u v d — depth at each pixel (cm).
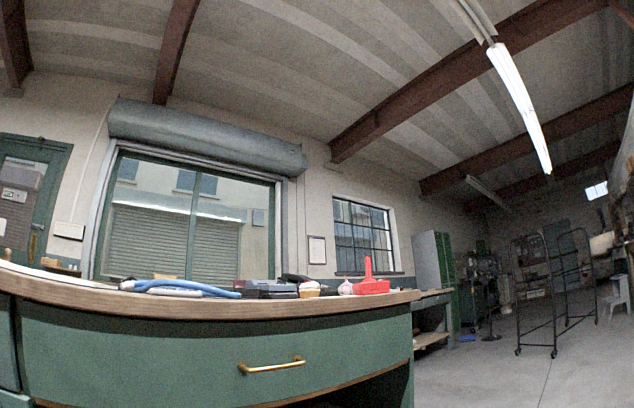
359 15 164.9
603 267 368.8
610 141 277.1
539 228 565.2
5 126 101.7
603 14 79.5
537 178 447.2
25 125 119.6
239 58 201.1
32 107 125.0
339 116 294.3
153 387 27.3
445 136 333.1
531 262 569.4
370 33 182.4
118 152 193.6
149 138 191.5
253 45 189.1
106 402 21.6
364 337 54.1
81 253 144.2
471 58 182.1
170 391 28.6
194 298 38.0
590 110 209.0
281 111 280.1
